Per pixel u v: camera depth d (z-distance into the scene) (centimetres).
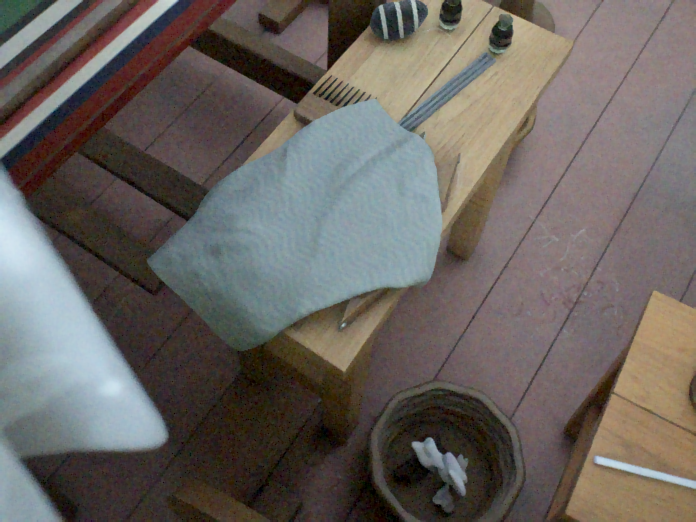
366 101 110.9
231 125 174.9
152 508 131.2
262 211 98.6
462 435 137.3
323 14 193.6
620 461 91.9
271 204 99.5
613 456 92.2
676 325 101.2
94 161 146.8
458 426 136.8
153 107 177.5
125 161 145.5
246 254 95.2
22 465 105.8
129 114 176.4
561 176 168.1
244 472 134.5
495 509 121.4
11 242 24.4
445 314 150.6
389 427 132.0
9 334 29.6
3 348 30.7
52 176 167.2
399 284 92.9
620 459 92.0
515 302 152.1
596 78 183.0
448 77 114.4
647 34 190.7
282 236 96.2
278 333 94.1
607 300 152.4
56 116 76.4
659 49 188.1
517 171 168.7
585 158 170.7
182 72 183.2
